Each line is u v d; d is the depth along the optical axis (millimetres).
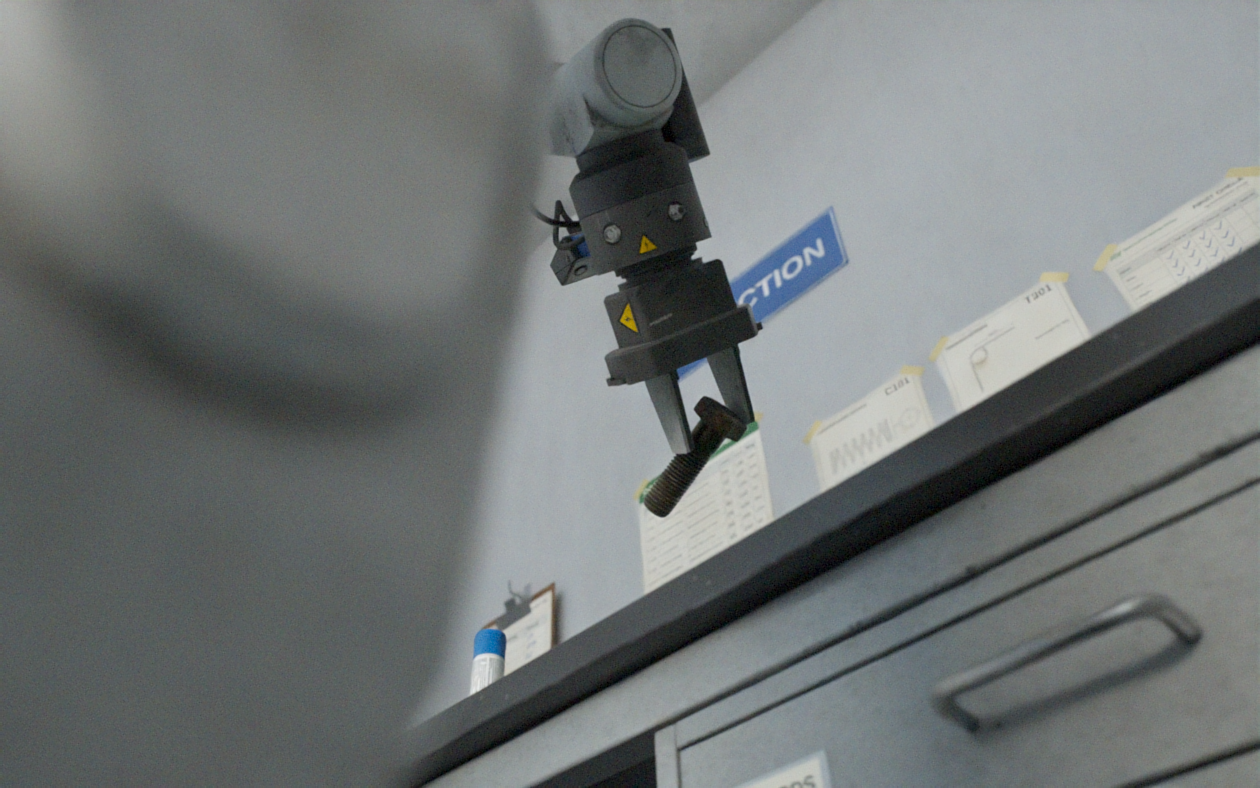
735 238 2172
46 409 69
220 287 75
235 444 79
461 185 109
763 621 560
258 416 82
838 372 1729
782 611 554
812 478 1648
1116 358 453
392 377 90
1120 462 454
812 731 507
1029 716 432
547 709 646
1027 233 1577
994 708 445
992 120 1767
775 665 540
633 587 1836
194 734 74
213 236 75
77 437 70
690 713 573
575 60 689
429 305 93
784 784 501
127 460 72
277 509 80
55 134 70
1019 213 1610
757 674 546
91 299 73
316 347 82
